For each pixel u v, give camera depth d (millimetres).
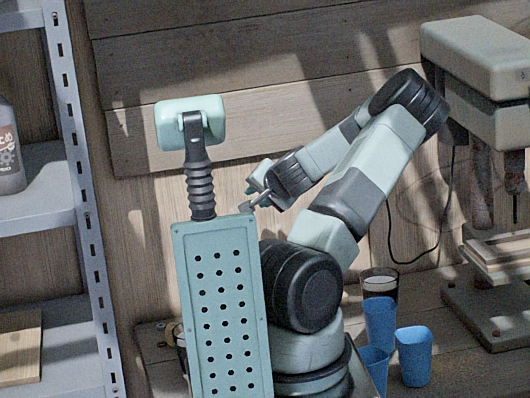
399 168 1754
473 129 2220
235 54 2333
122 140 2340
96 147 2352
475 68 2117
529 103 2105
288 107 2398
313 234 1675
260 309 1553
